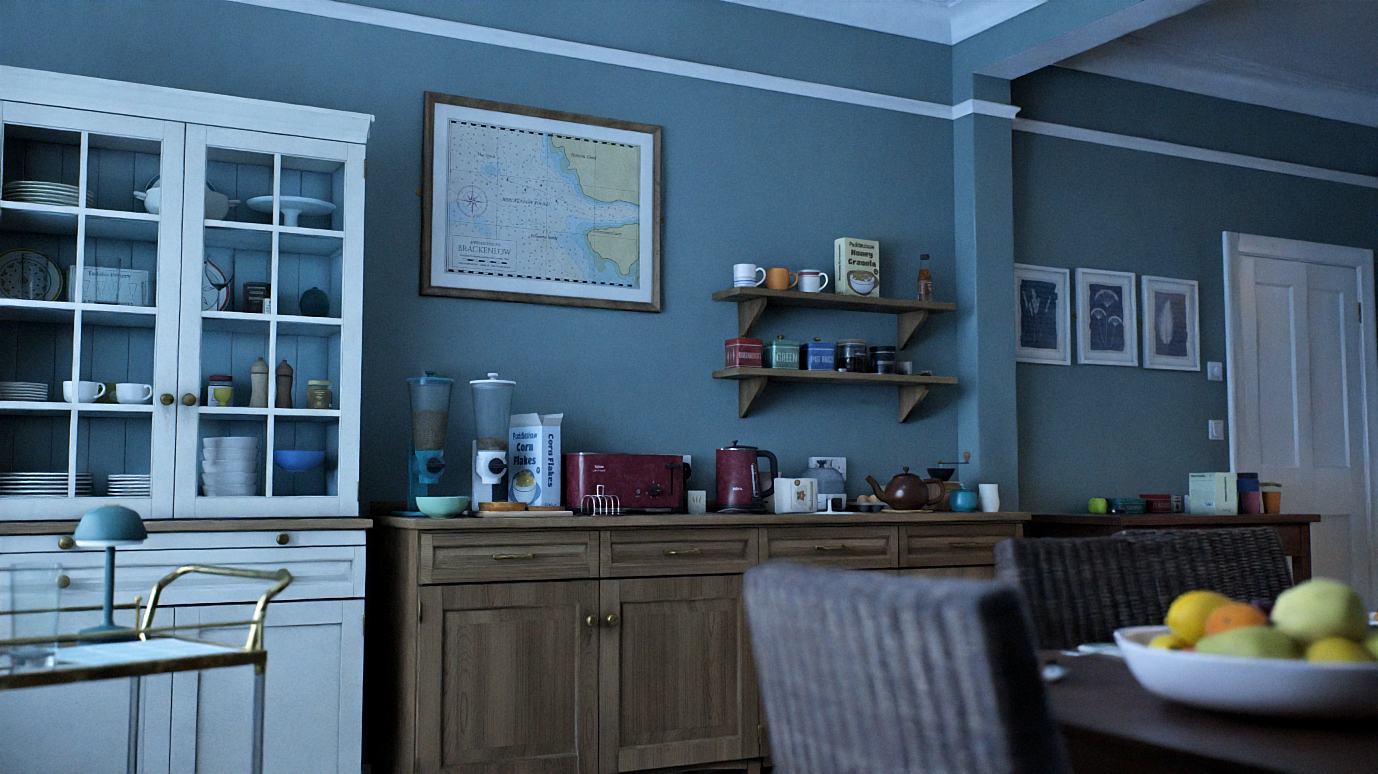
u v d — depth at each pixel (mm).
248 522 3508
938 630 1081
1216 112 6079
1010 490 5194
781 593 1297
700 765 4057
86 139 3492
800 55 5019
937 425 5199
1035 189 5528
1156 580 2081
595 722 3879
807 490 4371
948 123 5334
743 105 4883
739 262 4827
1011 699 1040
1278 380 6166
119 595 3362
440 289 4272
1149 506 5530
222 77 4017
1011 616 1043
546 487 4152
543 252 4458
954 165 5328
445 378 3988
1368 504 6382
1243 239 6073
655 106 4710
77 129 3482
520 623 3794
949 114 5328
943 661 1082
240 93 4039
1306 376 6243
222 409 3602
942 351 5237
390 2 4281
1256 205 6161
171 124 3590
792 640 1282
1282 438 6150
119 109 3528
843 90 5071
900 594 1121
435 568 3695
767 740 4145
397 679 3808
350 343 3774
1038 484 5421
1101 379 5626
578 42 4586
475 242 4347
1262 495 5440
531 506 3930
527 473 4202
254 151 3692
